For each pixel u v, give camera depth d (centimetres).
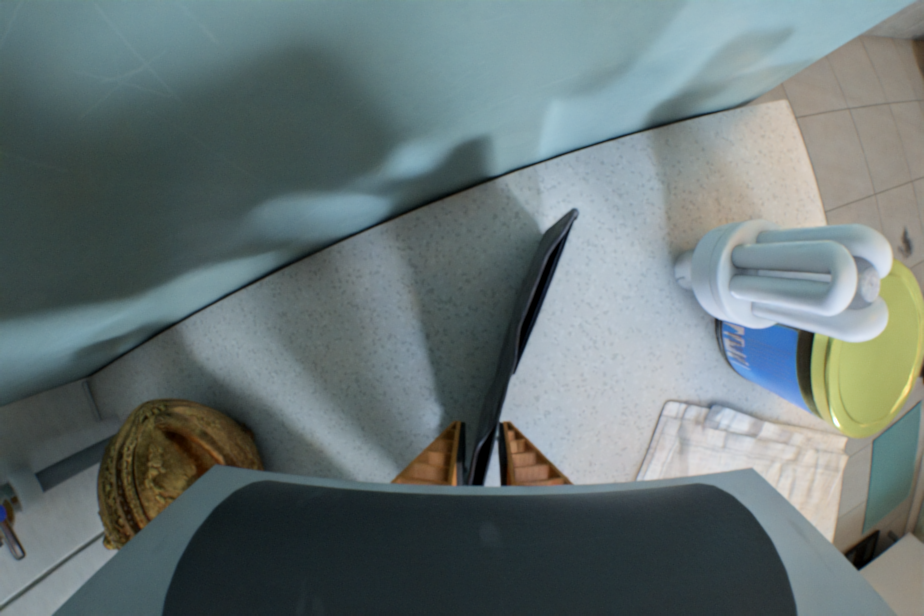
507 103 10.2
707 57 9.2
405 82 7.4
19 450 17.8
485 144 13.4
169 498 14.8
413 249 20.0
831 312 7.0
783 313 10.0
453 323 20.4
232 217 11.0
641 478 20.2
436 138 11.3
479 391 20.8
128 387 25.1
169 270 12.8
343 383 21.9
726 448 18.9
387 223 19.9
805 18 6.2
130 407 25.5
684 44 8.2
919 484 90.4
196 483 7.3
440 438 14.0
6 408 17.6
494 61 7.6
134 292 13.0
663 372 19.2
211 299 21.5
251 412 23.3
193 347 23.2
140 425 16.0
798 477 18.4
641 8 6.2
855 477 99.5
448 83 8.0
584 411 20.2
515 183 18.6
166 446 16.2
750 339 14.7
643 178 17.6
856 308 7.3
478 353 20.4
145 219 8.0
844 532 103.5
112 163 5.2
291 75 5.7
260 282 21.6
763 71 10.9
